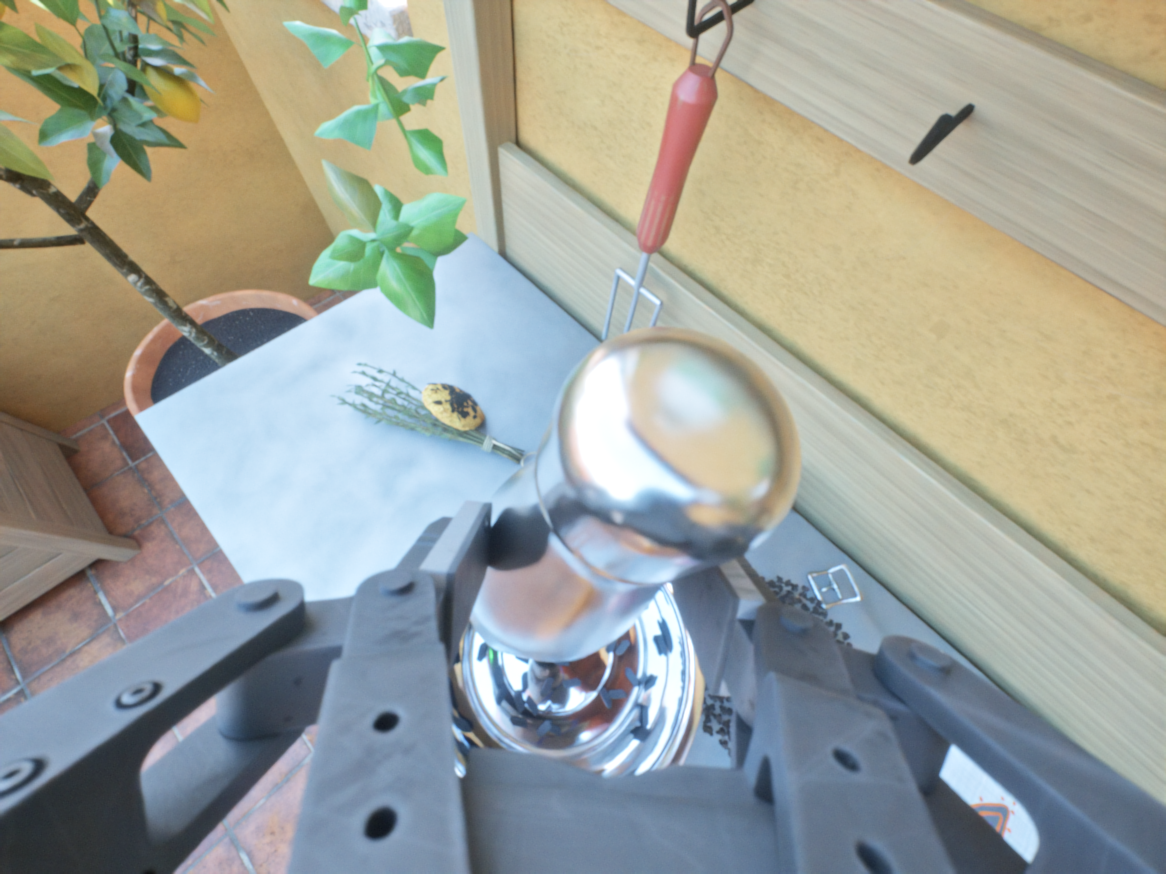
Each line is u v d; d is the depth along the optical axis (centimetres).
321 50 28.3
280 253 137.9
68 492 108.8
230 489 41.7
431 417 46.3
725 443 5.4
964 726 5.4
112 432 129.1
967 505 32.7
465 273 56.5
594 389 5.7
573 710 36.3
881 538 41.4
